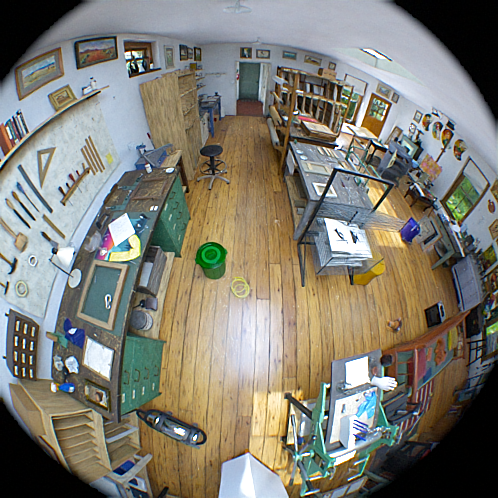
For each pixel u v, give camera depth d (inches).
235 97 180.00
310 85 147.02
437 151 91.43
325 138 91.30
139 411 38.61
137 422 36.78
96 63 25.17
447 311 57.36
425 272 77.78
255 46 115.86
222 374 56.52
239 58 131.83
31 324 18.19
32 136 17.00
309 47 86.16
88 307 35.54
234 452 34.50
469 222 60.46
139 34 33.95
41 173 24.60
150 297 67.86
